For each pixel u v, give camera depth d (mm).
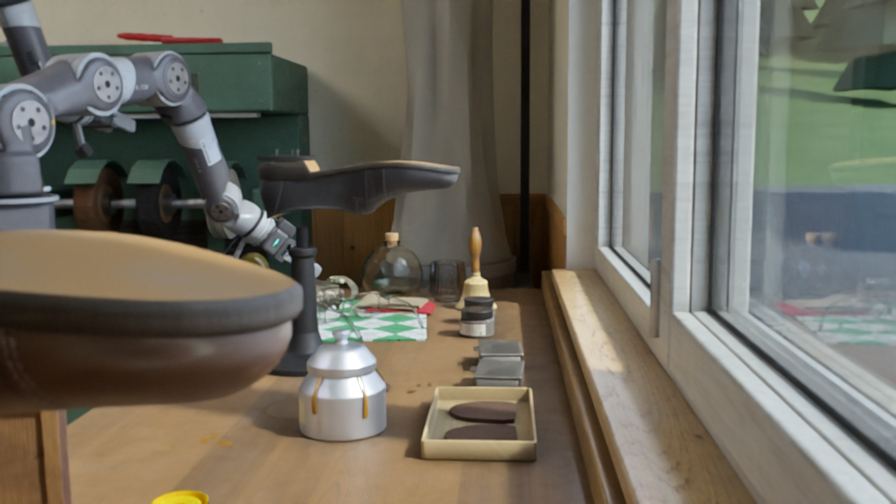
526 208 2449
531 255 2571
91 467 908
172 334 222
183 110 1522
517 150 2534
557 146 2071
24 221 1239
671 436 773
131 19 2560
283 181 1256
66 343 218
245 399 1140
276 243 1685
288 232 1724
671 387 924
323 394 973
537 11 2480
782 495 499
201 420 1056
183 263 268
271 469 898
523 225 2456
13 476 521
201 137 1571
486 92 2215
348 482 862
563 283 1585
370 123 2552
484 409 1057
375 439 984
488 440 949
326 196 1252
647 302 1130
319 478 873
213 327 227
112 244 284
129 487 855
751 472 561
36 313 211
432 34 2135
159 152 2453
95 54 1332
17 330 214
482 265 2139
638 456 726
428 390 1174
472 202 2142
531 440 964
